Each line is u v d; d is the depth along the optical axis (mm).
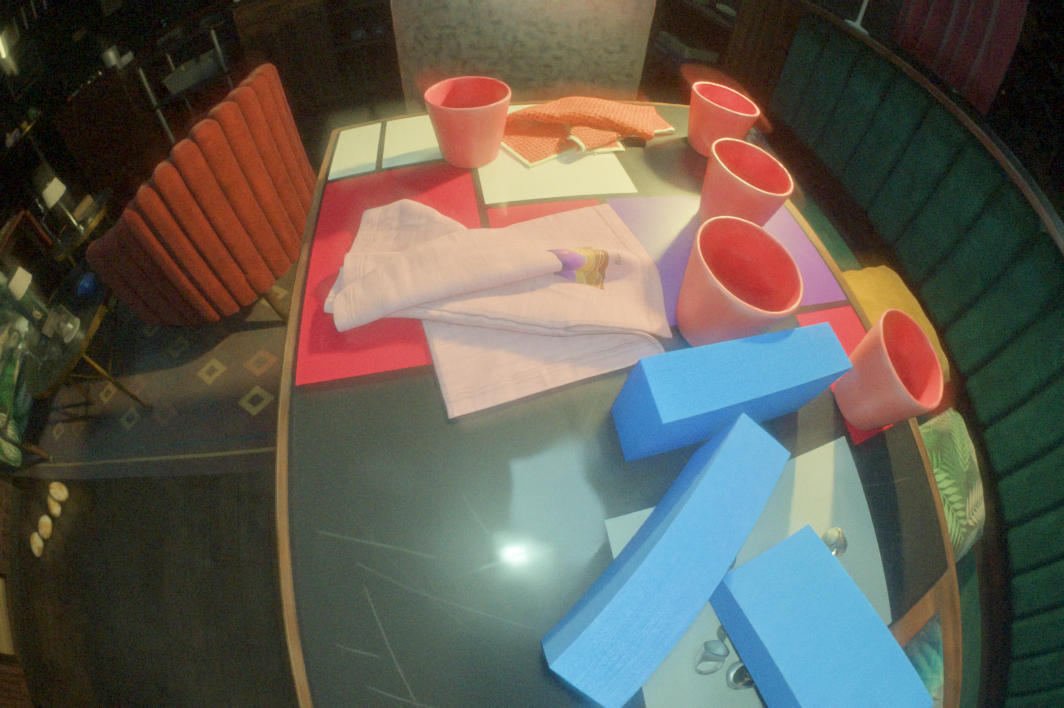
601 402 331
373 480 295
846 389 310
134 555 809
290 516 275
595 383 340
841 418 322
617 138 517
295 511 278
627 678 158
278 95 829
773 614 189
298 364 343
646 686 218
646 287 388
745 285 352
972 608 357
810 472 296
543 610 250
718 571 186
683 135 558
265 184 872
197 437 1036
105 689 497
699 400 239
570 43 942
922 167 618
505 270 363
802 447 309
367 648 230
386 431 315
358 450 306
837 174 968
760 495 207
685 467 297
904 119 616
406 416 322
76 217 893
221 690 655
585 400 332
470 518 283
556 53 975
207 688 646
